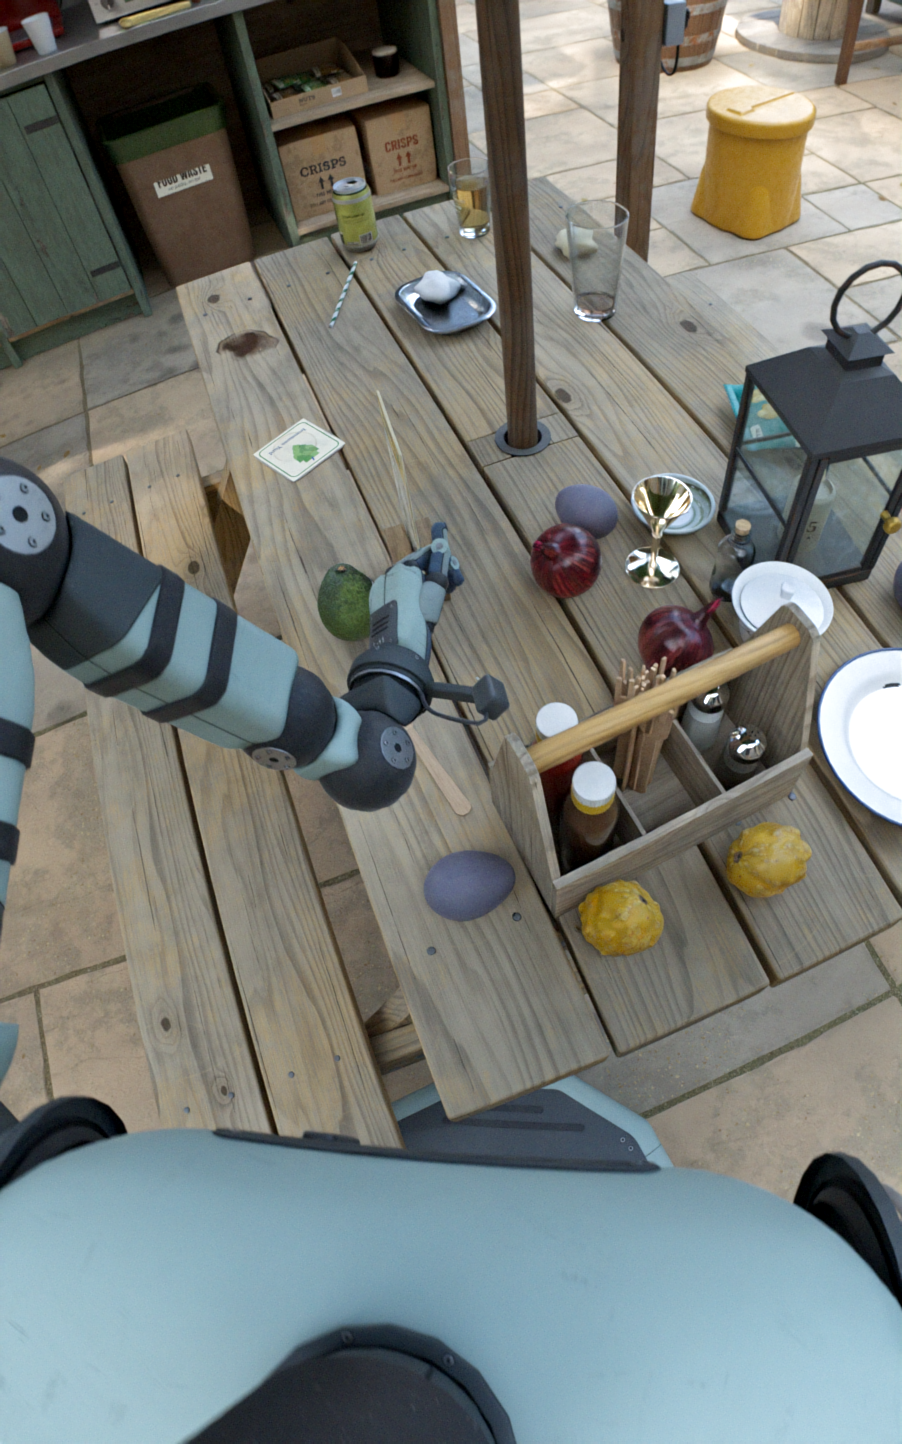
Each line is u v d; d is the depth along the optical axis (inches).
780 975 24.94
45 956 59.42
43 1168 8.54
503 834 28.89
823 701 28.99
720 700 26.44
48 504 14.01
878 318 86.47
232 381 45.35
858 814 27.33
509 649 32.96
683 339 42.27
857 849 26.66
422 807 29.86
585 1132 40.19
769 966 25.37
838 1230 9.01
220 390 45.05
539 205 52.27
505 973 26.32
